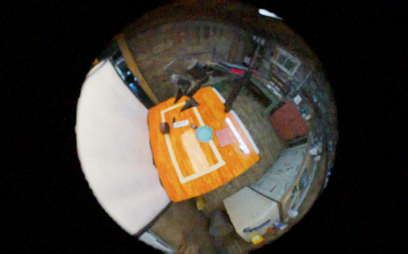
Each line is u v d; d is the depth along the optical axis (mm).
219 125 643
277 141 1449
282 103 1339
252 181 1099
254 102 1958
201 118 668
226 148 561
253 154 538
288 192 293
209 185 442
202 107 720
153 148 536
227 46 1029
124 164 208
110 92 168
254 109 1838
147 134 553
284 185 460
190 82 248
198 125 638
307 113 633
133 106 446
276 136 1507
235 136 604
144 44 403
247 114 1759
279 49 523
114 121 212
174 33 488
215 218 607
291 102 864
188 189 422
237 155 538
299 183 282
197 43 809
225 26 522
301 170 359
